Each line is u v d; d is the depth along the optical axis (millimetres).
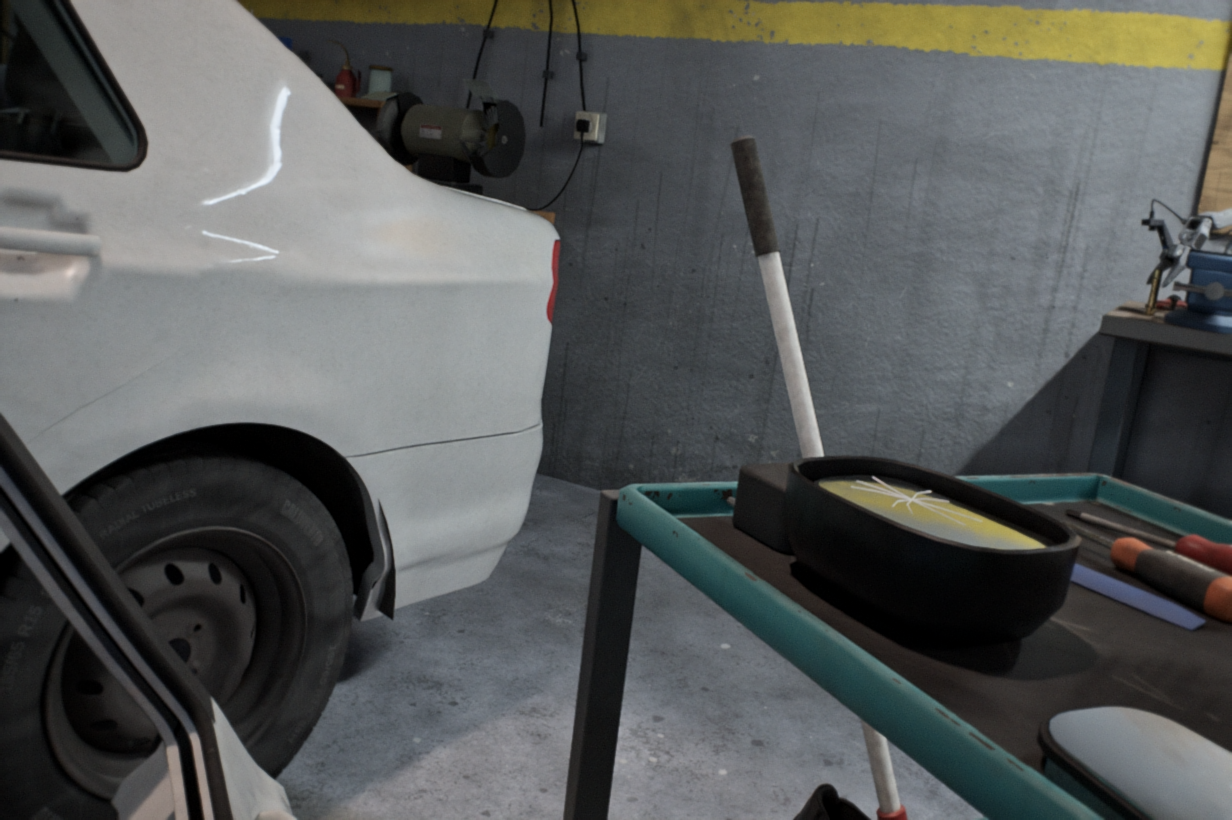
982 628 574
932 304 3125
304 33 4128
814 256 3276
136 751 1607
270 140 1544
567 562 3043
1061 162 2909
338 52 4059
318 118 1624
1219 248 2754
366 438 1710
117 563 1458
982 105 2988
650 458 3640
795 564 703
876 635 603
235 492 1572
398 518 1852
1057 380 2987
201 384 1440
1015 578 565
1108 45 2816
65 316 1278
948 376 3130
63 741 1457
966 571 563
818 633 549
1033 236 2968
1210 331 2220
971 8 2968
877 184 3156
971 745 452
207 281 1427
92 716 1511
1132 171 2829
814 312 3299
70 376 1295
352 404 1669
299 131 1590
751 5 3267
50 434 1292
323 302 1592
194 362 1432
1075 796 454
